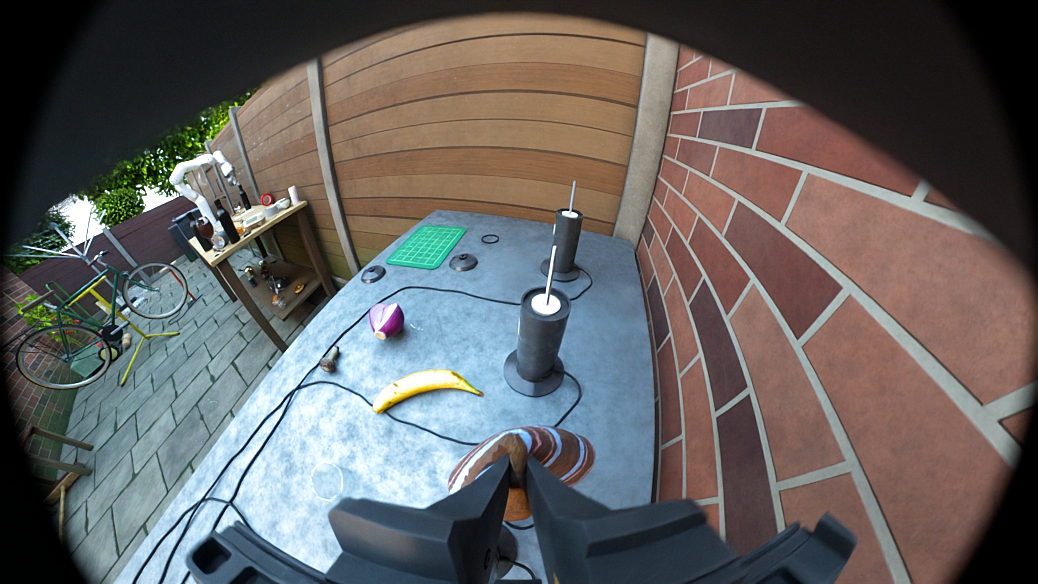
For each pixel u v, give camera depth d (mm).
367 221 1103
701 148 339
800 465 73
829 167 80
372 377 346
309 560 98
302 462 197
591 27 389
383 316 402
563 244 534
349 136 786
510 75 557
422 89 623
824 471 52
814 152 92
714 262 306
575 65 493
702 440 218
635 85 485
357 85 610
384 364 370
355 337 404
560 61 494
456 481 185
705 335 300
